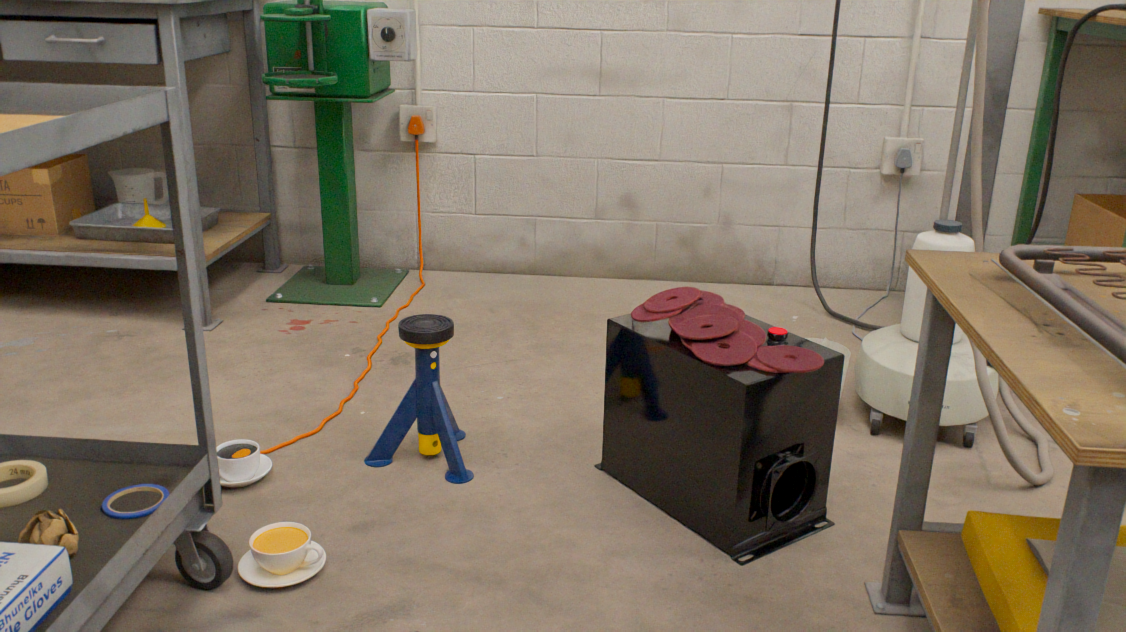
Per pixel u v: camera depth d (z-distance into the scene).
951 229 2.183
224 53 3.175
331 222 3.094
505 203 3.265
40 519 1.385
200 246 2.740
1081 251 1.388
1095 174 3.078
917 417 1.534
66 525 1.408
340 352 2.658
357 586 1.677
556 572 1.728
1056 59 2.898
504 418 2.299
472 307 3.021
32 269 3.285
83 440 1.648
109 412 2.286
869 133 3.093
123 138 3.299
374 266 3.377
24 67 3.244
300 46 2.807
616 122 3.146
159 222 3.005
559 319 2.936
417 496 1.960
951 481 2.062
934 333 1.486
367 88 2.866
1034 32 2.953
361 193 3.296
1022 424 2.259
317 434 2.203
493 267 3.343
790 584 1.709
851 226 3.197
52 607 1.279
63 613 1.215
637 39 3.054
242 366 2.555
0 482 1.586
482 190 3.257
